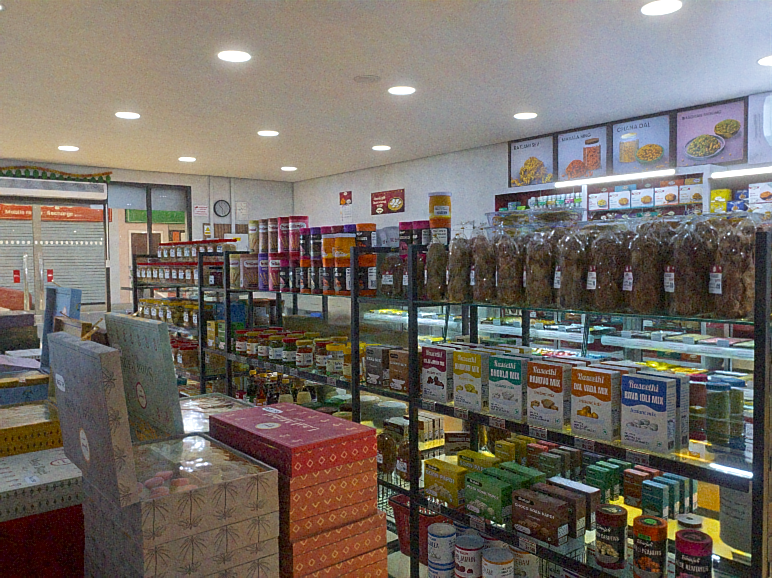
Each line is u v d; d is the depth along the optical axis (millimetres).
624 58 4119
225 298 3530
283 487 1205
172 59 4056
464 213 7513
